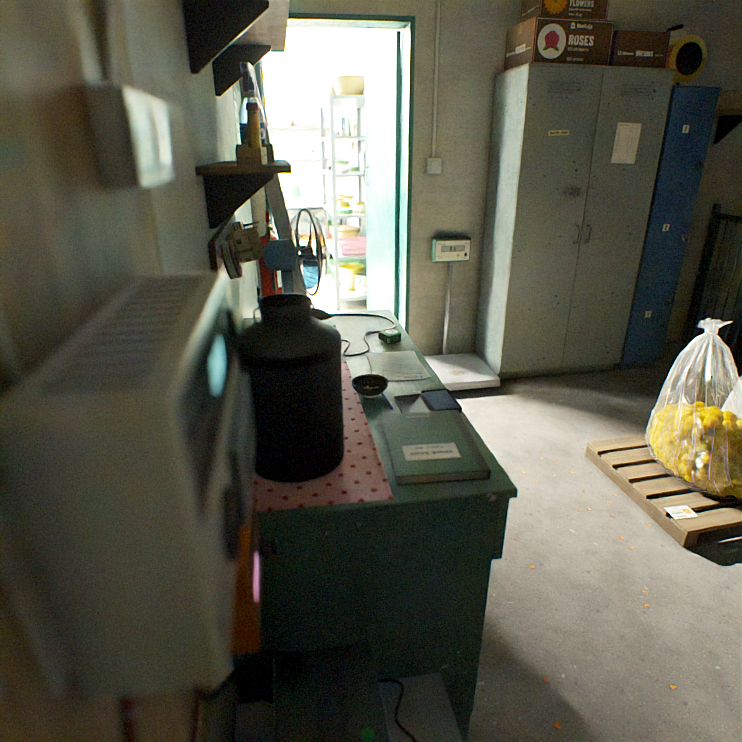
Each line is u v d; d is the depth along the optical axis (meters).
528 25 2.619
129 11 0.623
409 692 1.050
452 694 1.197
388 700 1.035
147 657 0.328
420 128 3.048
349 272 4.890
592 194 2.915
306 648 1.053
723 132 3.290
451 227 3.319
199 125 1.167
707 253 3.667
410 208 3.221
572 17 2.614
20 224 0.305
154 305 0.424
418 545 0.991
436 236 3.326
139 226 0.569
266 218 2.912
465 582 1.053
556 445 2.602
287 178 6.575
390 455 1.033
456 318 3.580
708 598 1.696
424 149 3.100
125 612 0.310
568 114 2.718
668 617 1.631
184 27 1.039
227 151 1.813
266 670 1.060
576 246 3.029
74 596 0.299
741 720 1.319
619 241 3.062
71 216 0.383
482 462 1.006
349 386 1.384
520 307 3.127
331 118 4.139
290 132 6.366
